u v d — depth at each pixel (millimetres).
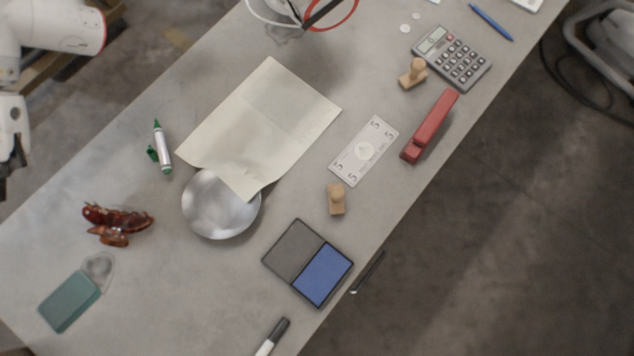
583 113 1928
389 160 844
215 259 778
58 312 741
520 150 1867
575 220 1772
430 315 1646
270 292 761
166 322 743
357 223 803
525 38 938
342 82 897
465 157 1853
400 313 1647
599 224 1768
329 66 908
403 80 881
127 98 1919
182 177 826
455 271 1700
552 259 1720
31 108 1896
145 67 1970
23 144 616
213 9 2076
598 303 1669
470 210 1779
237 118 866
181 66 903
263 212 807
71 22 628
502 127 1900
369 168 837
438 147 854
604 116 1924
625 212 1786
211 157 833
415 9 958
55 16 611
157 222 798
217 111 870
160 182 823
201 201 798
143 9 2070
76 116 1887
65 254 777
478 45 930
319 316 750
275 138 854
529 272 1702
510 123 1907
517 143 1877
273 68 904
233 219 788
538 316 1650
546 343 1620
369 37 933
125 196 813
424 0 966
